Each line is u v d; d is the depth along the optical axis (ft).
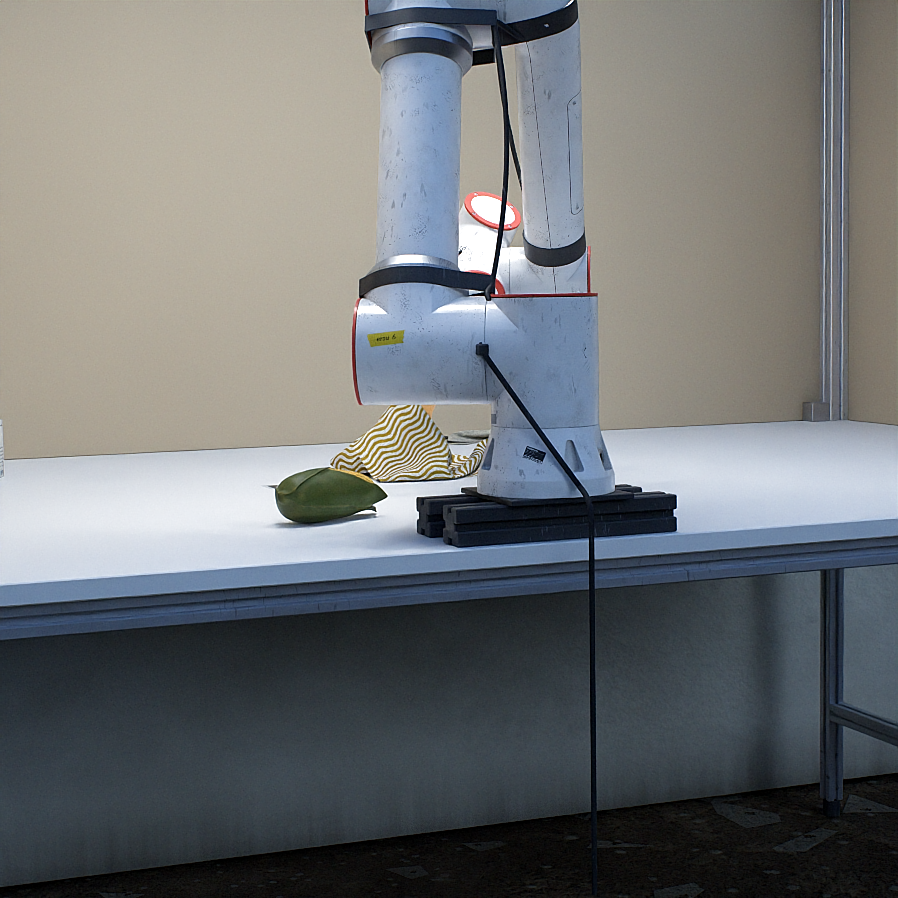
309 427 9.925
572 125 6.766
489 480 6.044
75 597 5.365
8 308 9.262
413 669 10.845
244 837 10.556
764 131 10.861
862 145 10.814
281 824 10.629
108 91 9.366
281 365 9.836
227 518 6.735
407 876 10.266
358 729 10.752
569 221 7.040
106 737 10.220
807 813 11.363
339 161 9.869
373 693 10.767
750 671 11.671
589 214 10.465
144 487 7.869
